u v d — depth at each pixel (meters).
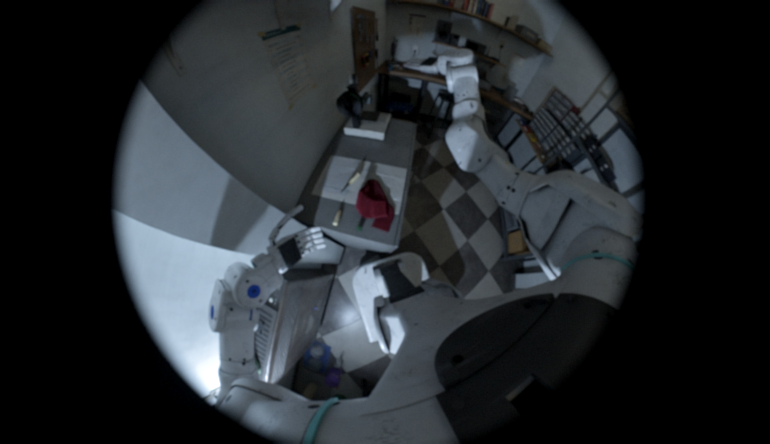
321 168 0.767
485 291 1.053
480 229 1.360
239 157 0.312
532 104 1.103
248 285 0.178
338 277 1.150
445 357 0.053
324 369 0.712
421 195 1.545
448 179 1.655
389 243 0.589
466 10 0.644
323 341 0.859
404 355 0.080
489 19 0.600
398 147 0.848
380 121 0.864
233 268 0.195
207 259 0.226
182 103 0.106
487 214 1.442
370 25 0.672
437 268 1.192
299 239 0.365
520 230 1.046
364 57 0.797
